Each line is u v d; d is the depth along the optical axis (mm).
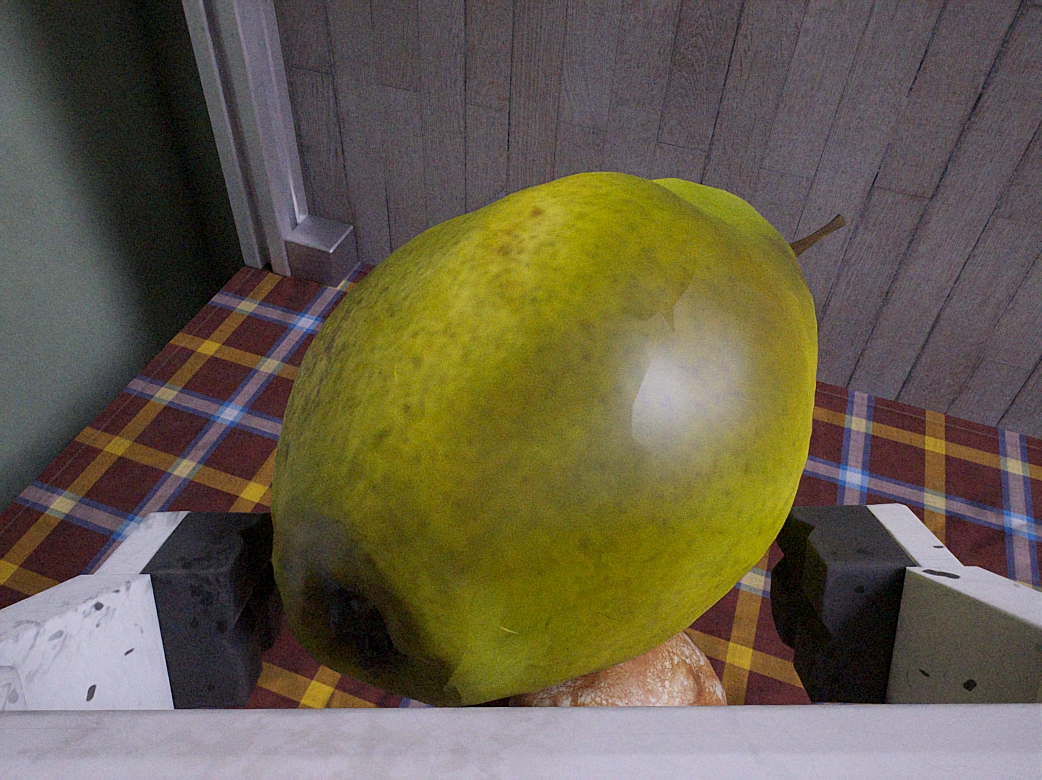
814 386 95
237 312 611
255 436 529
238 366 572
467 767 51
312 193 628
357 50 533
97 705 86
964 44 412
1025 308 494
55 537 472
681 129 493
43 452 760
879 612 90
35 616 81
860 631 91
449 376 77
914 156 457
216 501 493
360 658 88
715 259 85
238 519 101
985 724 54
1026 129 428
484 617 75
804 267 526
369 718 56
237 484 502
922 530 95
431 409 77
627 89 488
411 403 78
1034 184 445
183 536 97
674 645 380
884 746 52
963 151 446
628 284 79
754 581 468
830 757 51
